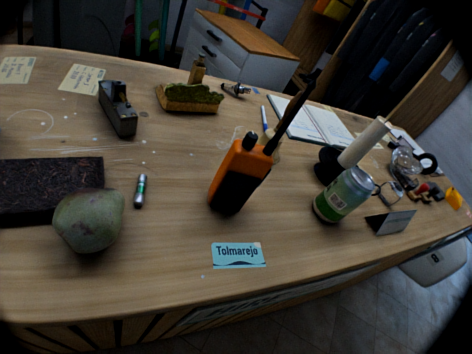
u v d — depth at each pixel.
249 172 0.324
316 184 0.538
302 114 0.748
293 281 0.350
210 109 0.558
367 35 1.697
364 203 0.563
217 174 0.352
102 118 0.426
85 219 0.227
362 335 1.312
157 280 0.281
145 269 0.284
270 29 3.049
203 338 1.033
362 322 1.374
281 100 0.759
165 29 2.256
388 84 1.659
